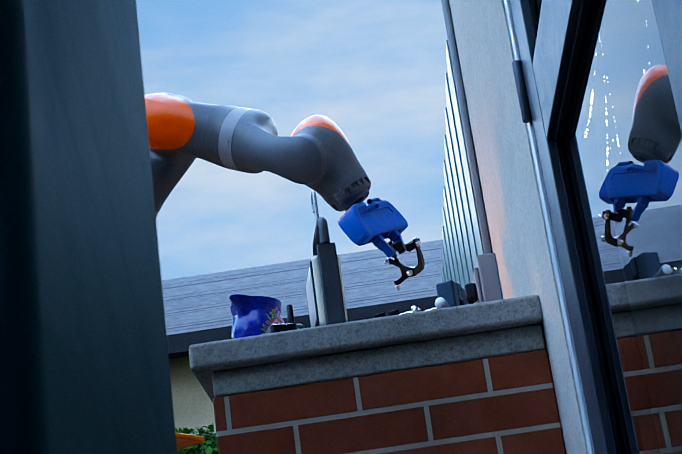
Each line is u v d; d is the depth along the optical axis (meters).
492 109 2.695
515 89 2.299
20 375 0.186
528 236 2.406
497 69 2.516
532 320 2.359
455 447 2.313
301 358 2.379
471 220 3.701
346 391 2.352
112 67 0.284
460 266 4.325
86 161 0.242
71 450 0.199
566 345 2.124
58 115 0.224
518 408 2.329
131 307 0.266
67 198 0.221
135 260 0.279
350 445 2.322
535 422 2.320
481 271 3.042
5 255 0.192
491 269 3.042
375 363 2.365
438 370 2.356
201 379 2.417
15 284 0.191
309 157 2.920
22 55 0.205
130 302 0.266
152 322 0.289
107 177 0.260
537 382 2.341
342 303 2.563
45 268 0.199
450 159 4.162
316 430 2.333
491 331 2.375
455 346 2.368
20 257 0.192
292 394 2.355
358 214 2.892
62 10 0.239
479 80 2.864
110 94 0.277
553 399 2.331
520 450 2.306
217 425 2.344
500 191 2.761
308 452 2.322
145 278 0.288
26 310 0.190
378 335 2.360
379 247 2.927
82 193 0.234
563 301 2.114
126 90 0.299
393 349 2.371
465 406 2.334
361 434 2.327
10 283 0.190
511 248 2.707
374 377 2.357
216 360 2.359
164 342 0.302
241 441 2.333
